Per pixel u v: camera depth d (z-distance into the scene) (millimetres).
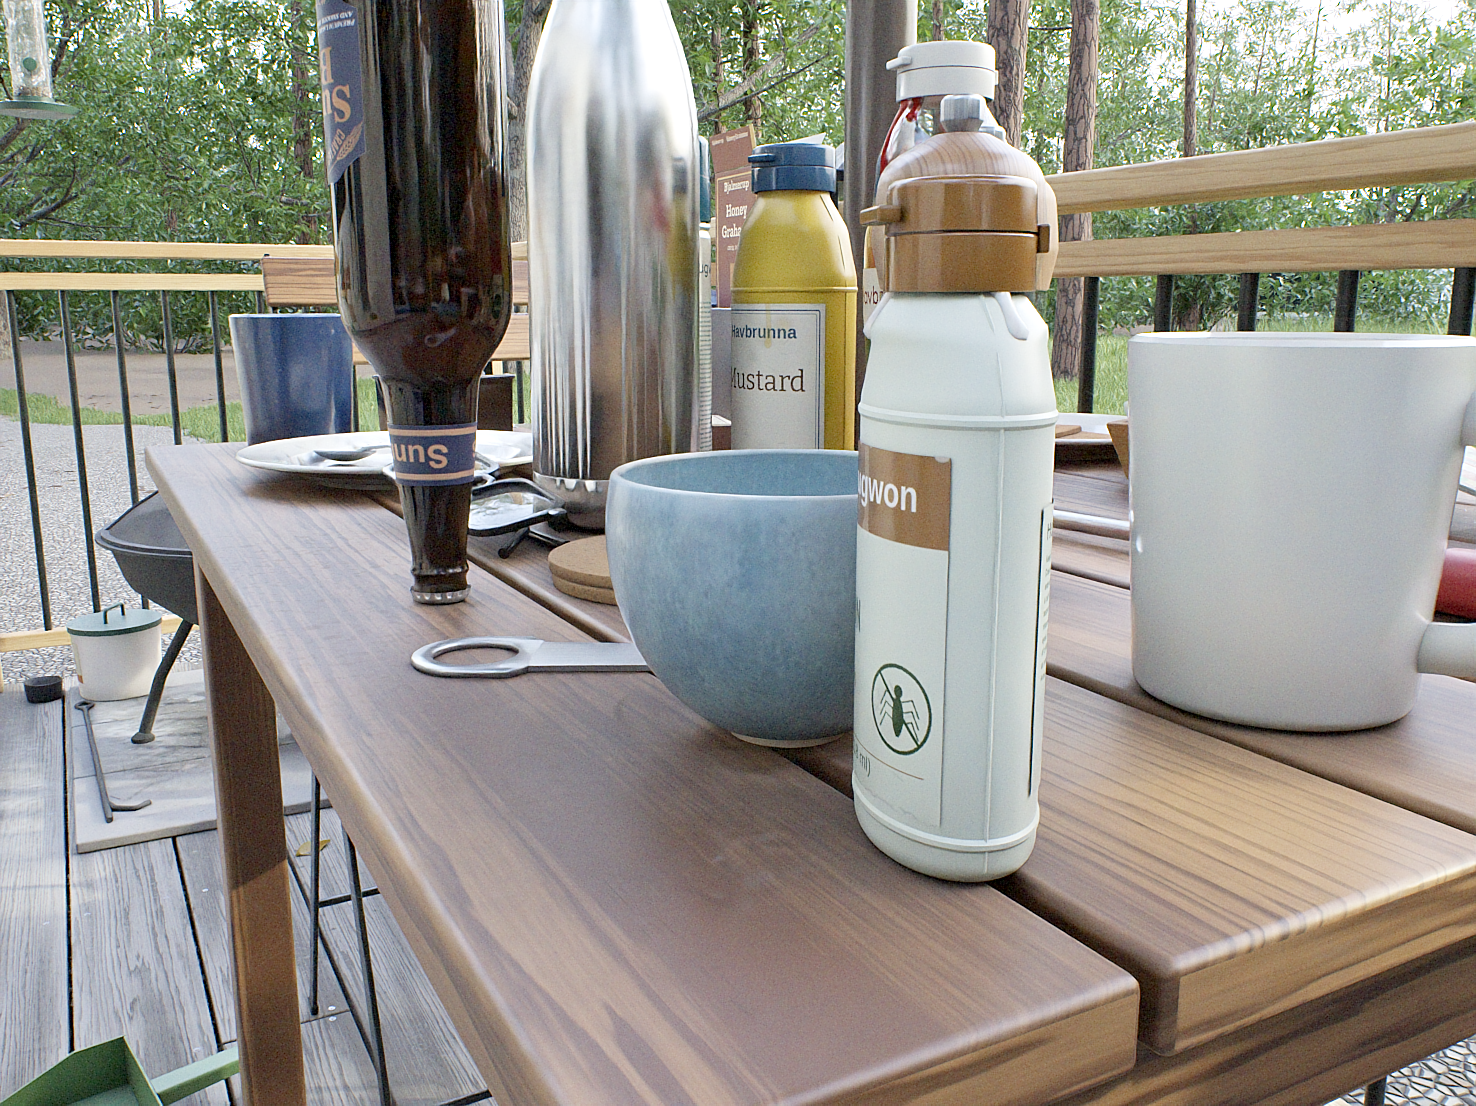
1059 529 588
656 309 557
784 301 555
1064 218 14320
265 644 398
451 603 446
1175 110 39231
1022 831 230
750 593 264
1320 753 297
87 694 2554
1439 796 271
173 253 2672
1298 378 287
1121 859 241
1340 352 283
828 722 286
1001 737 222
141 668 2569
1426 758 294
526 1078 177
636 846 247
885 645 231
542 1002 192
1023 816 229
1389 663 305
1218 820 259
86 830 1929
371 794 274
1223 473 301
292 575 492
